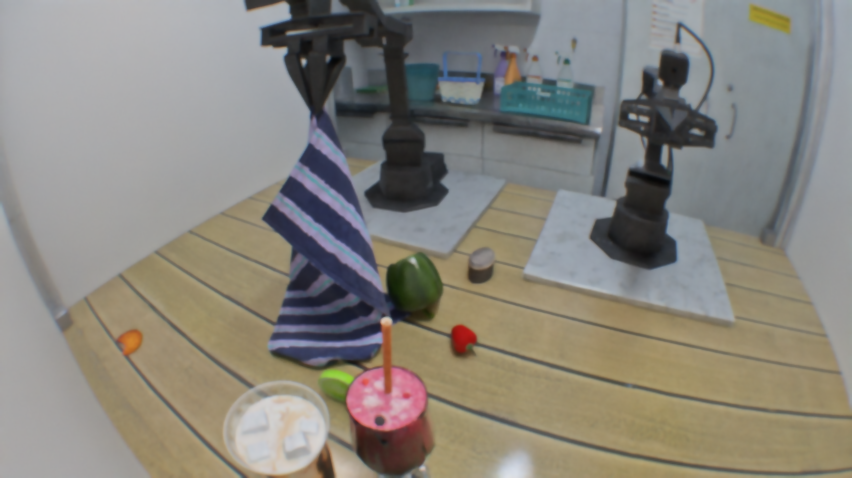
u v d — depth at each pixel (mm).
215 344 516
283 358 503
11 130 364
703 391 406
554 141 1412
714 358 454
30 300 287
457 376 481
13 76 333
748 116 1037
